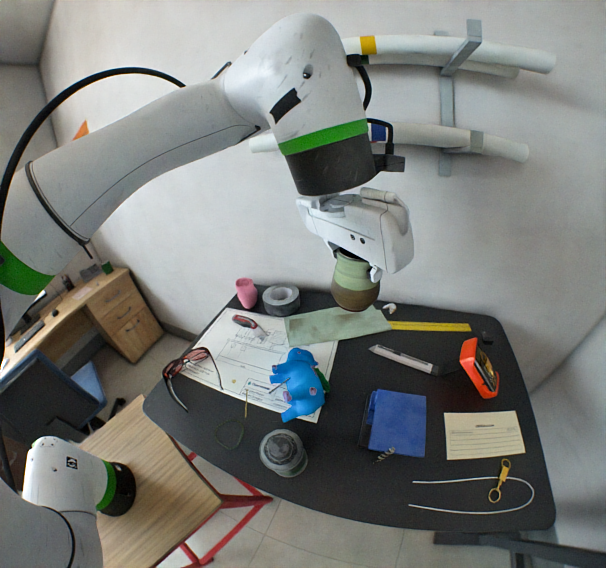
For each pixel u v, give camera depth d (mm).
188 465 364
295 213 622
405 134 299
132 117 135
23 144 54
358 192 512
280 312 651
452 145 276
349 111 141
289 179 561
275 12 246
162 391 460
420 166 405
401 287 627
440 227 469
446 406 338
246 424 385
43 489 105
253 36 307
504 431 238
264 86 134
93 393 713
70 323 1193
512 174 293
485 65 156
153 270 1179
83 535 86
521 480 145
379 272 270
